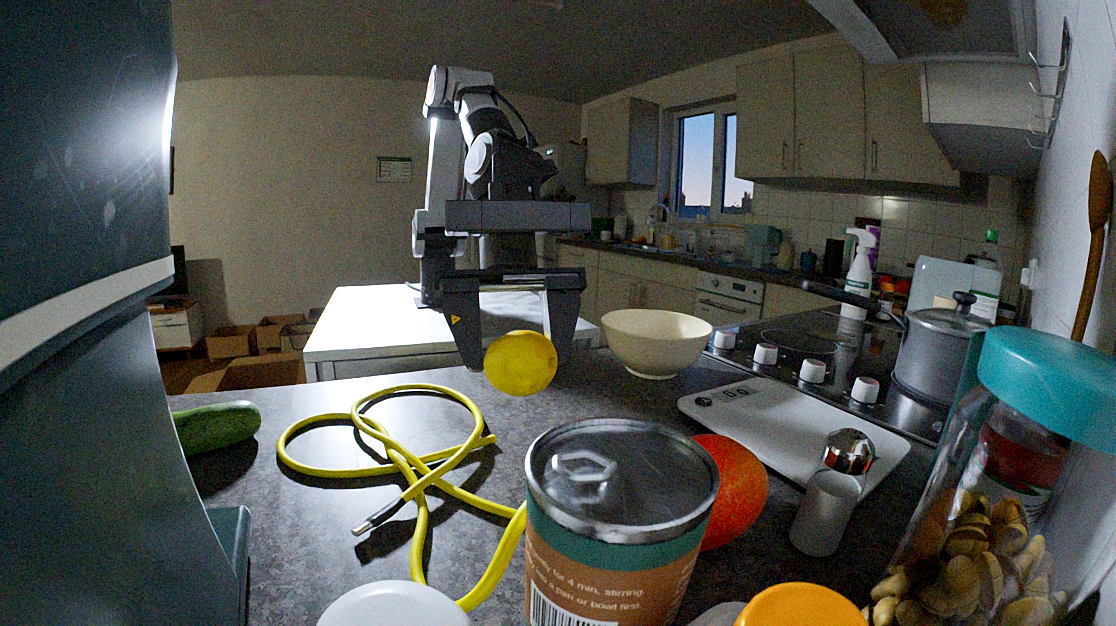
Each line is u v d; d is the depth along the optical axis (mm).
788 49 1941
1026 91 352
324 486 256
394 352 515
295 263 3062
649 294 2575
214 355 2489
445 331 586
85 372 60
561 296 387
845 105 1478
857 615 65
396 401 404
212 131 2456
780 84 1771
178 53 1711
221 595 108
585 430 169
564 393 448
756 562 200
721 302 2043
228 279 2793
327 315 640
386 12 1894
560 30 2238
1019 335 79
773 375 489
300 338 2482
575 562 115
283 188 2878
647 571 111
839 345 622
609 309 2979
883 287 826
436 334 569
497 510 247
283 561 180
